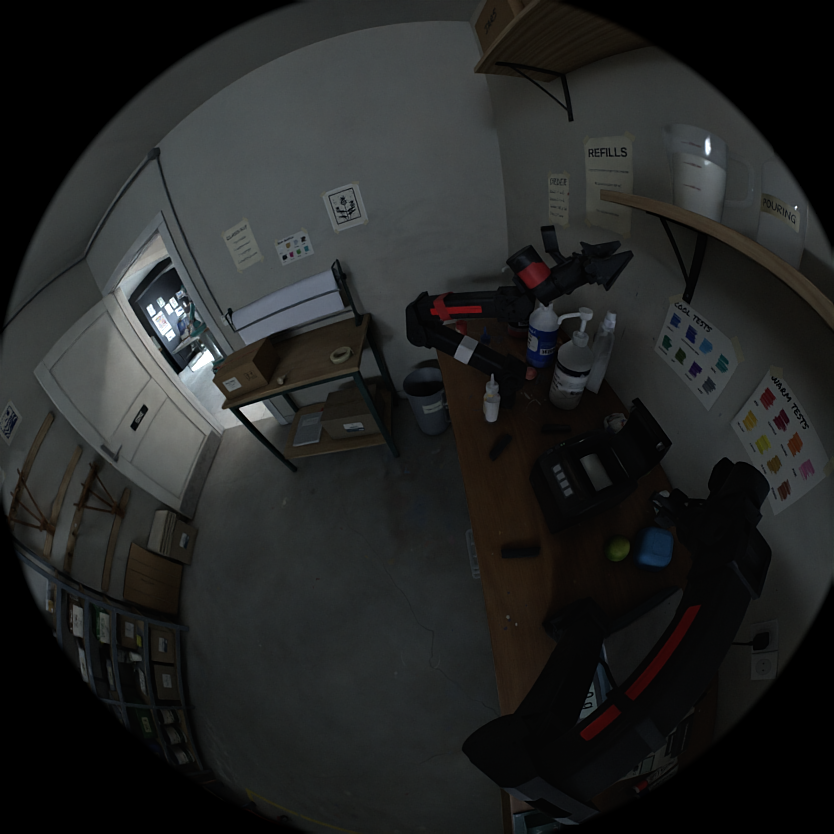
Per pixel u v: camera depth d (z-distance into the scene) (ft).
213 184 1.976
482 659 2.684
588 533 1.384
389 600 3.610
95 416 2.192
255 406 8.080
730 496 0.379
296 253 3.623
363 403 5.157
